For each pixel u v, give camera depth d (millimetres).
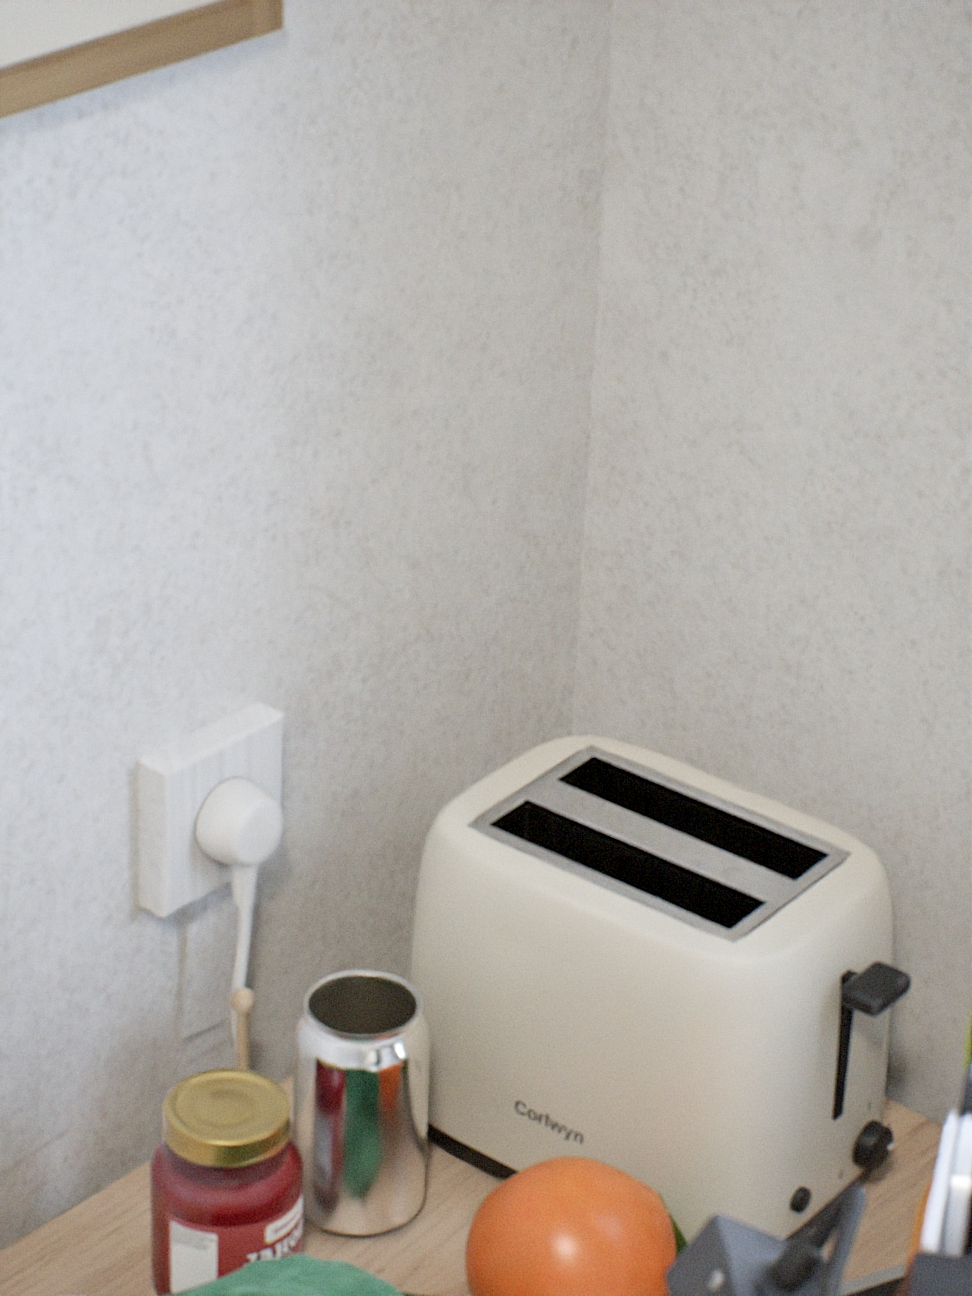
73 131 1517
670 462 1857
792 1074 1684
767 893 1699
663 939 1664
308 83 1621
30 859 1663
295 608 1749
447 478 1807
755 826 1757
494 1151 1776
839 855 1731
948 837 1816
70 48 1486
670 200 1794
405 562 1804
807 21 1697
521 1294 1610
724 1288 1136
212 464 1663
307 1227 1751
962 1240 1167
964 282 1688
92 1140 1774
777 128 1732
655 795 1791
